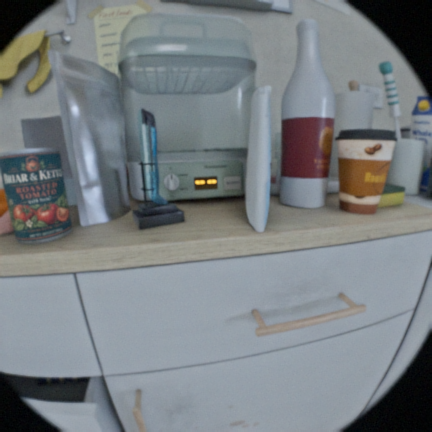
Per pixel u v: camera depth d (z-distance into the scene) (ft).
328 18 2.021
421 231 0.972
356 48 2.153
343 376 1.168
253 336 0.939
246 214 1.049
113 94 1.088
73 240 0.792
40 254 0.686
